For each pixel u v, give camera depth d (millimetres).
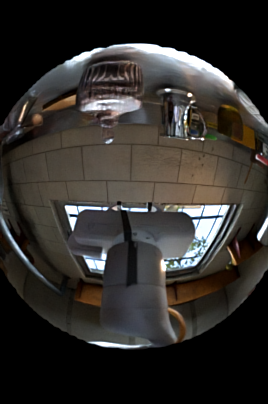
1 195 289
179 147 452
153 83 177
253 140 224
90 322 816
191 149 454
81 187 531
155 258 123
